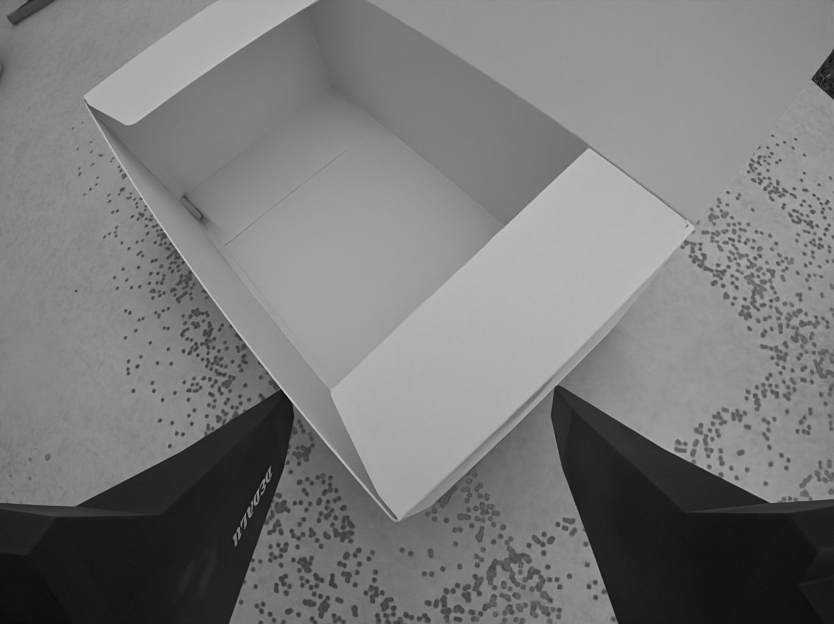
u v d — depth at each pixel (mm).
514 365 109
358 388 111
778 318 180
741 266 190
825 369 170
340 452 112
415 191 220
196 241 178
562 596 154
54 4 344
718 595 60
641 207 120
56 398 205
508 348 110
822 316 178
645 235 117
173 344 208
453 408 107
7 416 205
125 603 59
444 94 170
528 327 112
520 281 116
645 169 120
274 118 242
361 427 108
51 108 286
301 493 178
